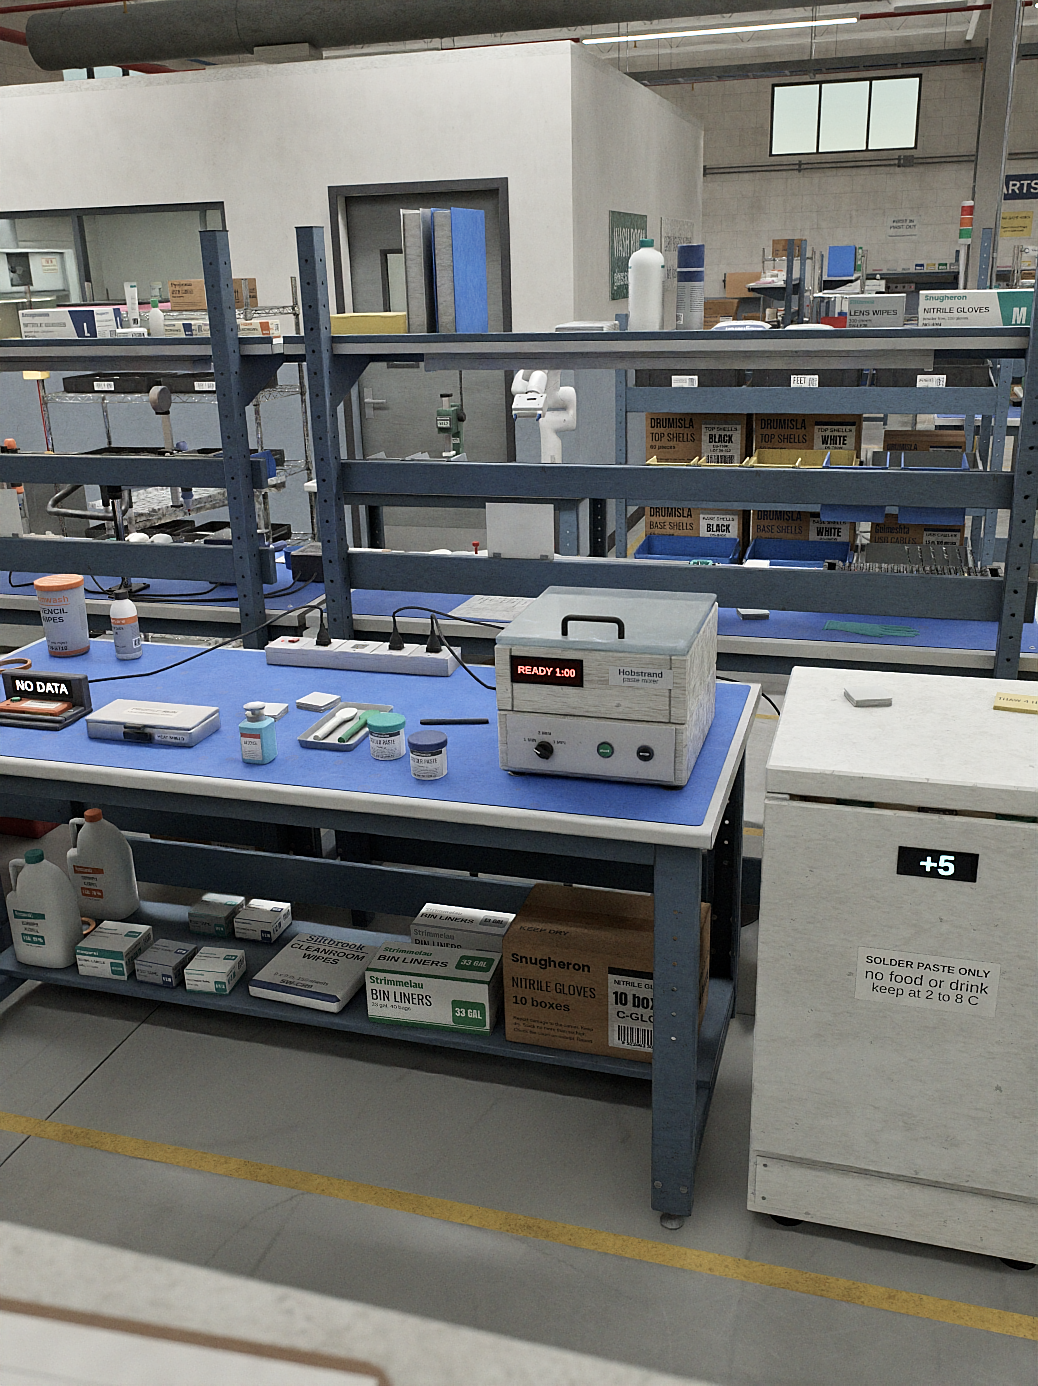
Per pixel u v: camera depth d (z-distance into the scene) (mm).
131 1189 2447
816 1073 2119
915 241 15311
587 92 6416
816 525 4853
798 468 2756
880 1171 2168
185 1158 2527
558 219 6323
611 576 2921
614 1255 2250
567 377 6574
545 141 6218
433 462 2975
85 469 3247
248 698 2659
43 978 2941
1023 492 2540
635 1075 2537
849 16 10203
